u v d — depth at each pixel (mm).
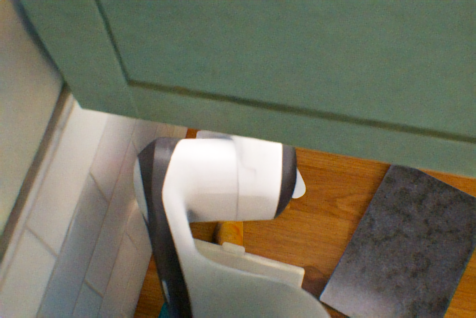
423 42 397
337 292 991
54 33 469
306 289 1007
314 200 1077
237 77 484
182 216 608
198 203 654
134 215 898
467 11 363
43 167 569
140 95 530
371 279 998
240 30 427
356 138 517
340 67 442
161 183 635
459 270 1000
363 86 457
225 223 1024
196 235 1056
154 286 1020
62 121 592
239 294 510
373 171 1097
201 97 513
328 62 439
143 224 957
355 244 1025
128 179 837
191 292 527
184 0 411
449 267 1002
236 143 667
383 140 510
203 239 1053
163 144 664
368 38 405
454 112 463
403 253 1015
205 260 554
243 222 1064
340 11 387
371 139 512
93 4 424
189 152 660
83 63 501
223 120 539
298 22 406
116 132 753
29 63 526
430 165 532
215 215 670
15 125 522
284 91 488
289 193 676
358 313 975
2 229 532
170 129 1020
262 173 656
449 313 983
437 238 1024
